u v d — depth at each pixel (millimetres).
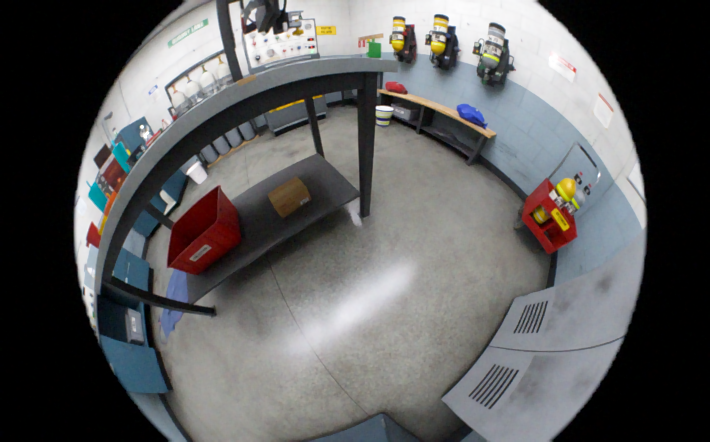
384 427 246
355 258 854
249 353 530
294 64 173
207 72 603
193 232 624
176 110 619
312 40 916
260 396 385
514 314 488
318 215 747
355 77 296
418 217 997
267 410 335
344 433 259
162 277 658
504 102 741
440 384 451
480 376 336
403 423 333
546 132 523
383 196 1098
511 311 530
